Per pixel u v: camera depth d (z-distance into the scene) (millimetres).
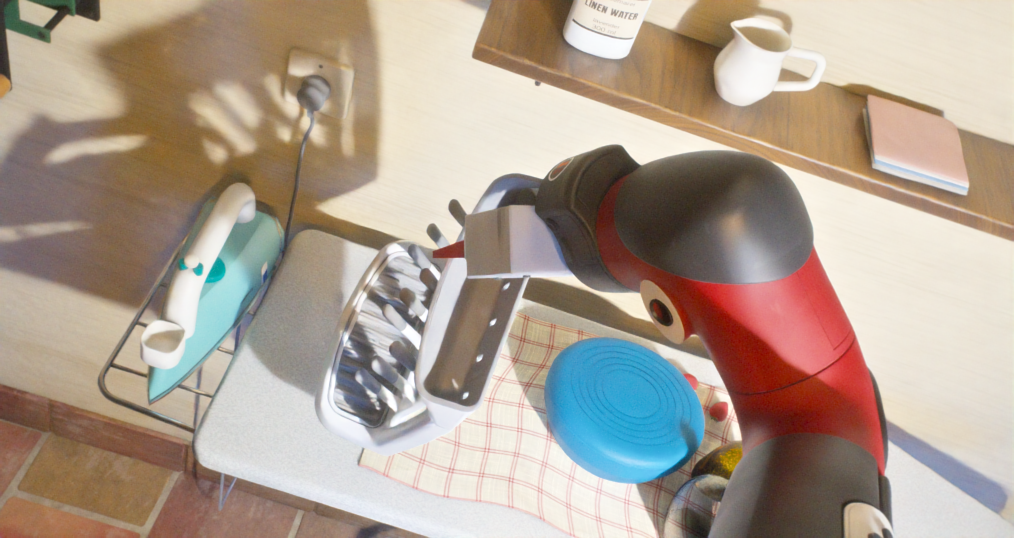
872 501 518
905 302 1404
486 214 772
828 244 1358
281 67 1327
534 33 1103
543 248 748
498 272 755
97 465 2043
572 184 680
